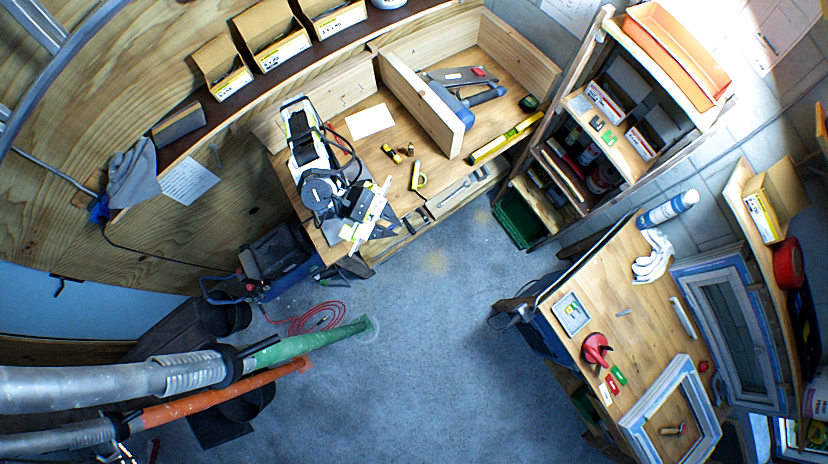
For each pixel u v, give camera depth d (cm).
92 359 141.6
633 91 77.0
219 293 170.5
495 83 123.2
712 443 61.9
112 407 155.6
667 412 77.2
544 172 150.0
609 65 82.0
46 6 22.7
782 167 35.1
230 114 71.0
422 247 191.4
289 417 162.7
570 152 118.3
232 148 107.1
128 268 112.6
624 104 82.8
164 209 104.9
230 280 191.5
